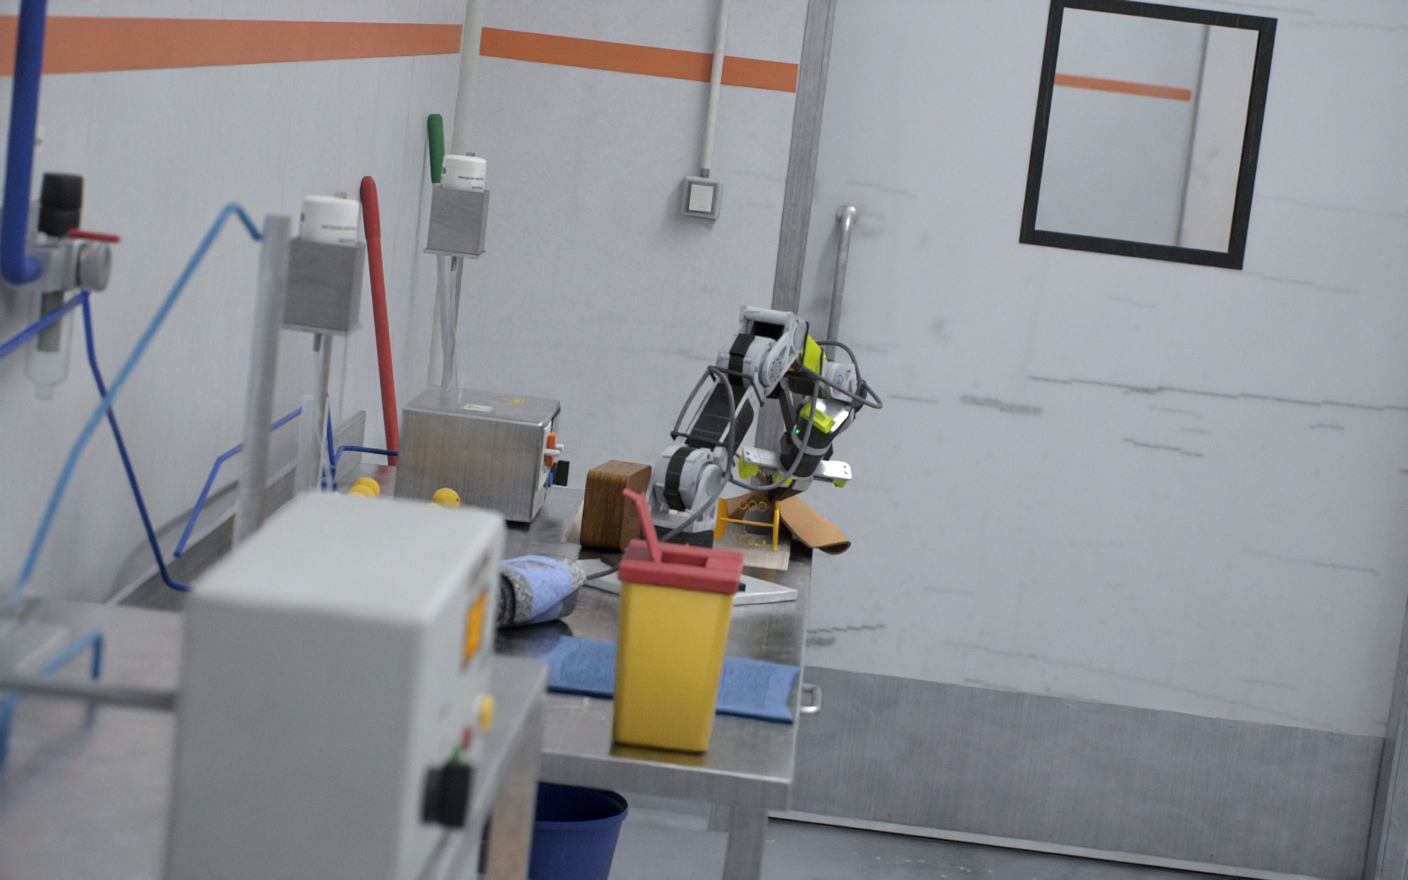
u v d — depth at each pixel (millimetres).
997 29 6121
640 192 6086
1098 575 6267
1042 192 14386
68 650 2029
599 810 4559
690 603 3144
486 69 6066
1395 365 6178
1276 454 6215
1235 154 11379
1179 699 6295
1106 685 6298
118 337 3406
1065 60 14295
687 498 4032
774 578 4234
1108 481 6239
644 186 6084
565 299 6123
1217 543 6246
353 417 4714
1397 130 6112
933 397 6232
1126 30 14262
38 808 1793
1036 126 6142
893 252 6194
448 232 4492
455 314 4601
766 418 6133
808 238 6198
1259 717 6292
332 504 1921
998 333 6207
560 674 3451
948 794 6345
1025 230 6172
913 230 6186
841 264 6137
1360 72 6099
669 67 6047
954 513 6263
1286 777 6306
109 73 3212
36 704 2035
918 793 6348
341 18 4612
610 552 4283
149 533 3296
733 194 6077
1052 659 6296
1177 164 14338
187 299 3750
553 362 6142
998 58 6129
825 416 4318
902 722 6328
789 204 6071
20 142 2738
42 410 3107
